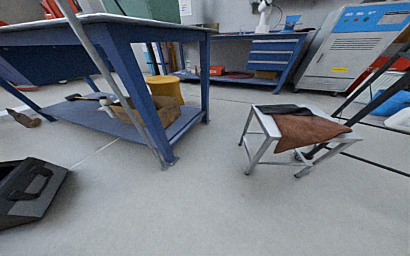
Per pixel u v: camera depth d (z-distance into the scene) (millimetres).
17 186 544
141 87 425
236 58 2291
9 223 527
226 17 1931
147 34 392
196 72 2241
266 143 495
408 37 1439
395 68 1444
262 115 578
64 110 1180
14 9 2828
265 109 622
